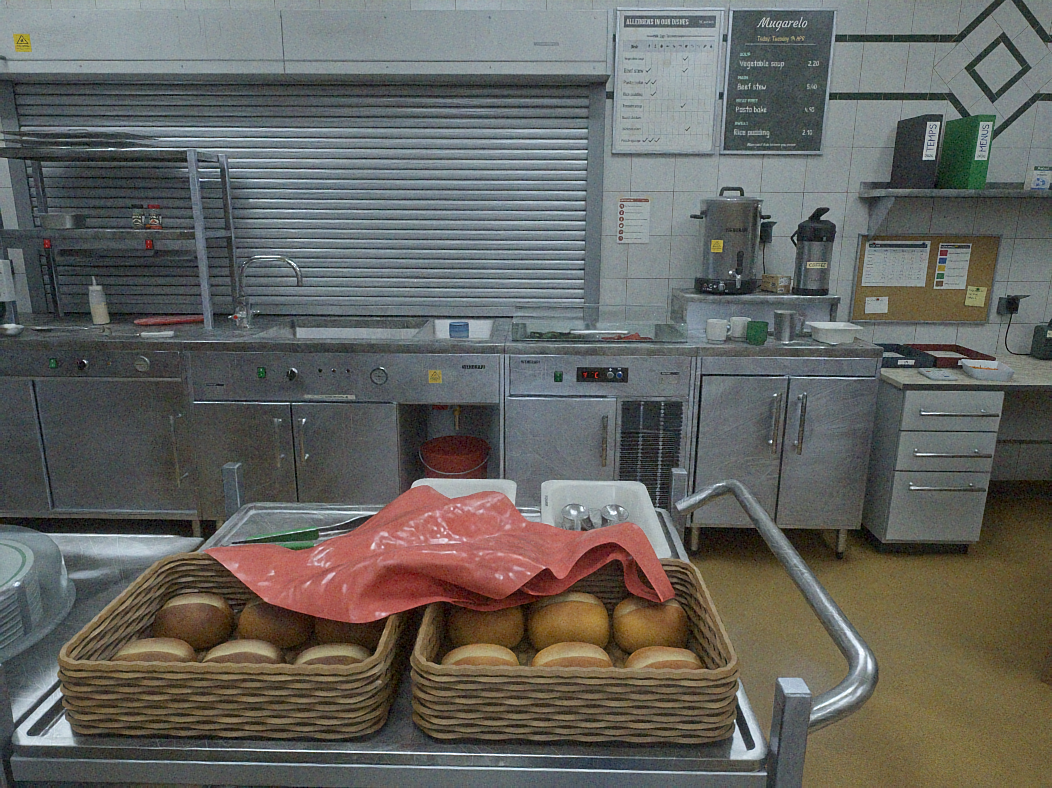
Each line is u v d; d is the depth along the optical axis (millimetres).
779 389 2777
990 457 2845
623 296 3468
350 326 3392
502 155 3281
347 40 3002
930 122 3010
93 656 712
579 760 636
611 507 1108
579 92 3210
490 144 3271
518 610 809
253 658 704
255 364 2815
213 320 3108
